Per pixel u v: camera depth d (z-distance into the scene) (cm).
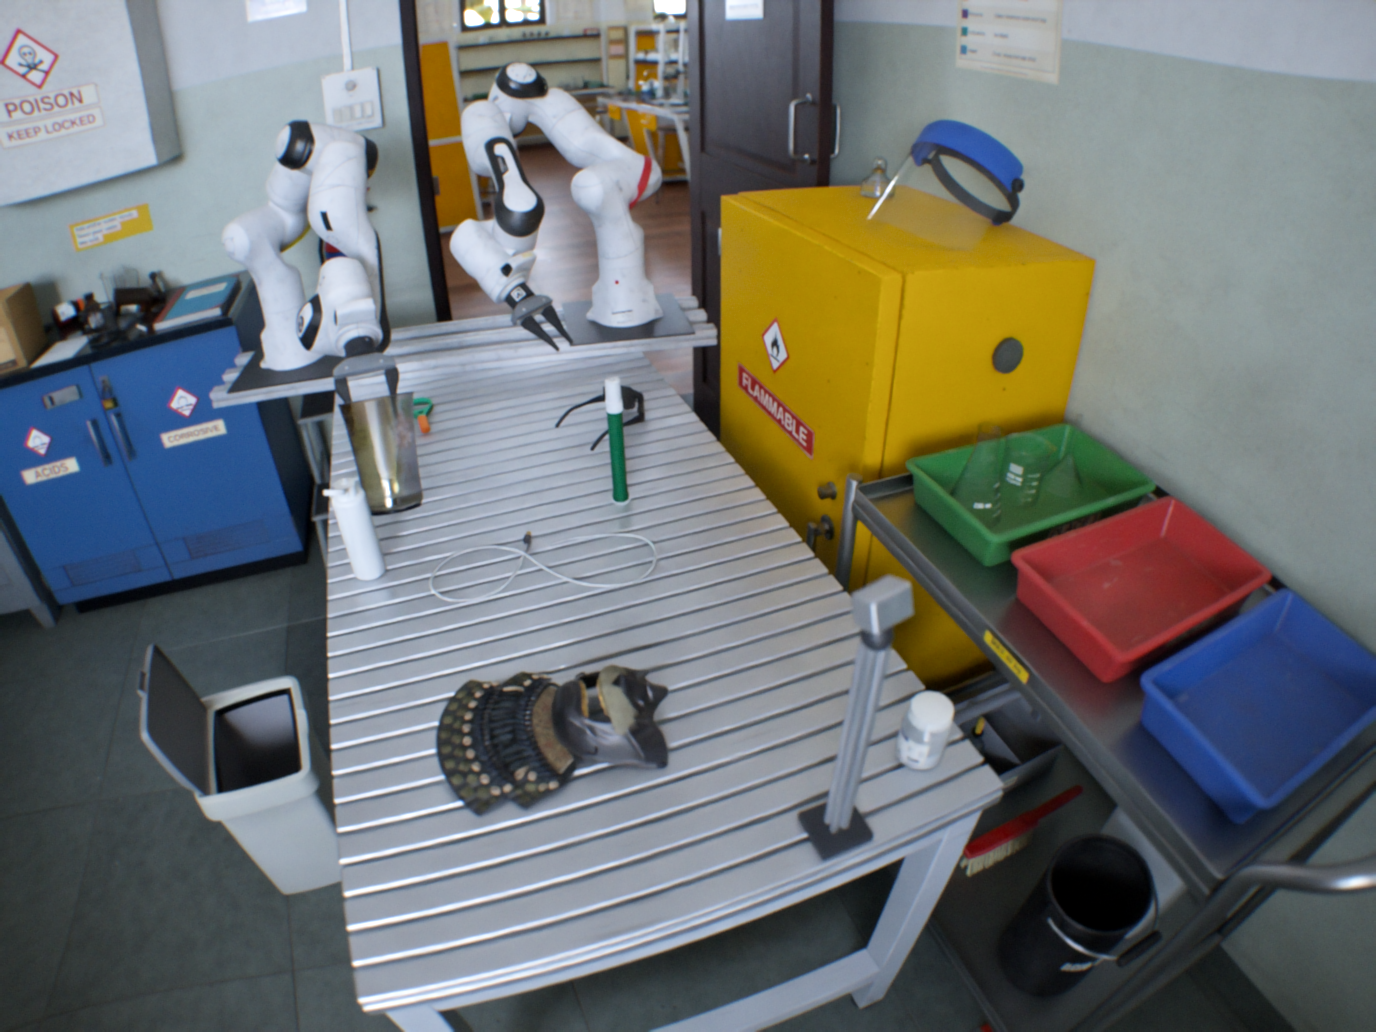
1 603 186.8
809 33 157.5
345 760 83.1
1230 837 61.6
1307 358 84.0
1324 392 82.4
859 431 122.4
